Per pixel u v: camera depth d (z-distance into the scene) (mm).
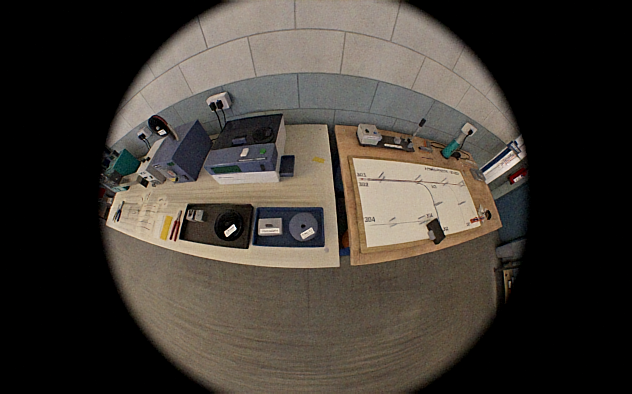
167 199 518
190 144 485
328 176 584
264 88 524
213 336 817
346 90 551
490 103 333
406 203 518
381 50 344
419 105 555
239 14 189
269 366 742
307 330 957
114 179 384
